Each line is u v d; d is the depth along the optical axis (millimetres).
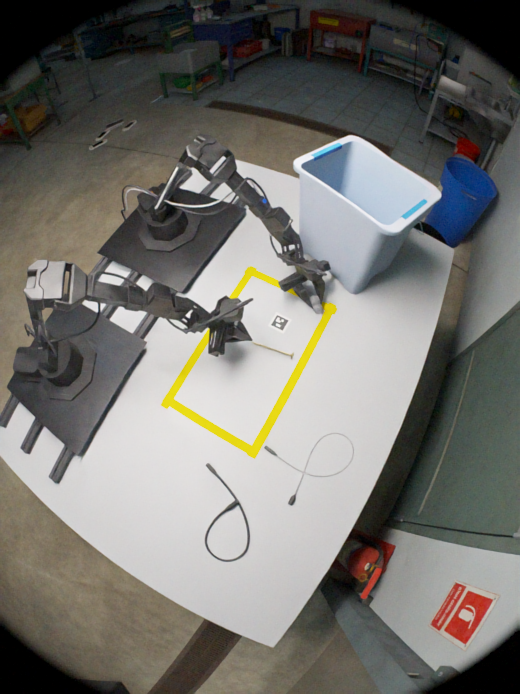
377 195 921
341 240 867
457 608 525
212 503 813
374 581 901
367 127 2494
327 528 784
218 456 858
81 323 962
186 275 1013
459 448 1075
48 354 764
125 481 830
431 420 1525
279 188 1197
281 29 3100
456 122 2353
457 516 830
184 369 944
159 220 984
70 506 796
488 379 1082
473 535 685
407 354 951
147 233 1071
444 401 1466
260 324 990
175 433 880
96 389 886
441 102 2573
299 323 989
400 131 2499
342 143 822
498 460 771
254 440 872
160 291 708
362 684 1025
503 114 1399
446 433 1265
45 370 821
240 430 882
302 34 2918
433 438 1384
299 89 2790
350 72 3087
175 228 1022
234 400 911
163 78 2540
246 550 760
